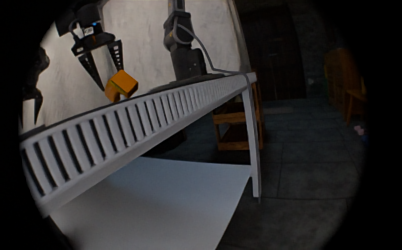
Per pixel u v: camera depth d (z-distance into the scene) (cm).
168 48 43.8
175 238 55.2
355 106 142.8
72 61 101.3
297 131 174.6
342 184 75.6
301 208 75.2
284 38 300.4
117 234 59.7
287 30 289.3
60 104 95.5
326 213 63.2
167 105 19.3
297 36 282.3
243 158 150.4
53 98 90.2
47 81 84.8
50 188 8.0
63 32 25.6
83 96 111.9
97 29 30.5
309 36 266.9
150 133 16.9
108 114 12.8
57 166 8.8
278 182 104.4
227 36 77.3
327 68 212.7
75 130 10.2
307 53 284.7
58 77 92.7
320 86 293.8
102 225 65.8
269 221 75.5
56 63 89.5
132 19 102.3
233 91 40.7
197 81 31.7
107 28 118.3
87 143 11.2
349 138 120.0
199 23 81.1
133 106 15.1
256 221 78.6
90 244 52.6
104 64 128.0
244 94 78.0
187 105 23.4
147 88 117.7
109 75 128.5
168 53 97.9
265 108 314.3
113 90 38.5
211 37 81.1
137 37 106.0
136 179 107.8
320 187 83.5
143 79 116.4
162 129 18.3
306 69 299.1
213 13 75.4
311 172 100.9
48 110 87.5
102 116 12.6
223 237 74.2
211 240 51.3
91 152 11.4
